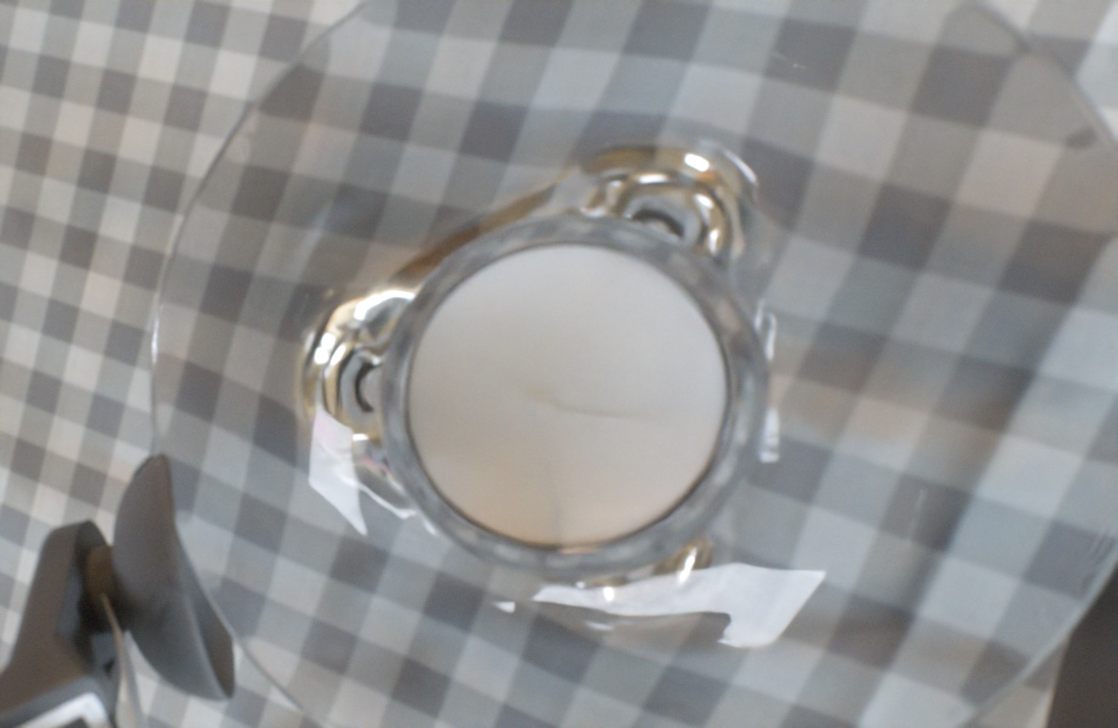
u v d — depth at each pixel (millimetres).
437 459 94
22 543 152
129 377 140
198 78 129
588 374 88
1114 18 91
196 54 129
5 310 147
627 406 87
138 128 134
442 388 93
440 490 94
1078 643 86
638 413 87
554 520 90
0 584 155
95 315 141
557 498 90
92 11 134
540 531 91
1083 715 83
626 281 85
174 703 144
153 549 94
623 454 88
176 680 99
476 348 92
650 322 85
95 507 145
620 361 87
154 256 136
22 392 148
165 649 95
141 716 92
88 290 141
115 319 139
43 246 143
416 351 93
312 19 122
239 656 139
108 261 139
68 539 106
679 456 85
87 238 139
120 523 101
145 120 133
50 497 148
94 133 137
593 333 87
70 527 109
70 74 137
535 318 89
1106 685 82
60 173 140
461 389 93
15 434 149
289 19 123
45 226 142
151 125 133
